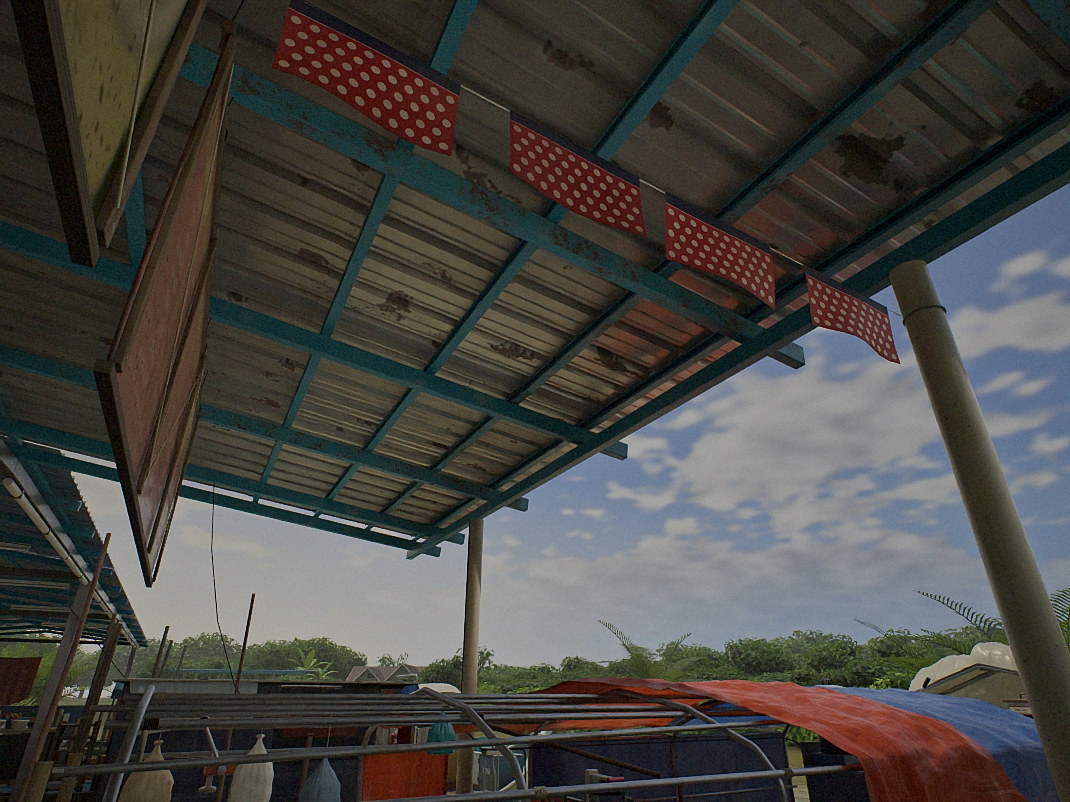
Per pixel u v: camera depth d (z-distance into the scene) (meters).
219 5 1.388
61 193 0.532
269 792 2.144
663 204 1.747
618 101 1.484
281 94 1.475
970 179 1.516
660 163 1.627
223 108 1.184
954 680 4.722
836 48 1.323
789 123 1.488
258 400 3.154
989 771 2.391
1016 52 1.292
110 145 0.614
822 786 3.925
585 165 1.167
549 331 2.360
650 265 1.971
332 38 0.986
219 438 3.663
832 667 47.323
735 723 2.232
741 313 2.133
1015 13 1.251
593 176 1.170
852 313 1.417
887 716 2.511
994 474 1.298
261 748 2.196
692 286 2.038
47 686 7.024
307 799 2.395
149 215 2.022
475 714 1.930
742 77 1.414
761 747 4.130
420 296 2.240
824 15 1.281
